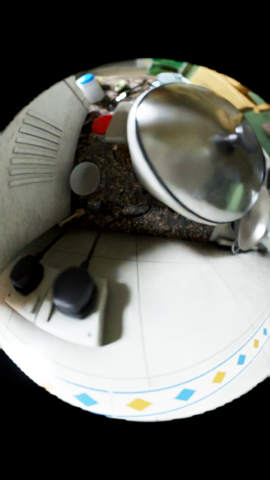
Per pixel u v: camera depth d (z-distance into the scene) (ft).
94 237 0.844
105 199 0.822
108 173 0.714
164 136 0.208
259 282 0.599
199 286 0.561
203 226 1.077
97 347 0.182
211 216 0.375
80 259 0.574
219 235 1.159
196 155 0.235
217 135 0.179
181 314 0.387
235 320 0.319
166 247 0.930
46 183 0.357
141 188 0.819
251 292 0.495
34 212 0.323
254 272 0.756
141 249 0.827
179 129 0.188
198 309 0.413
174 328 0.322
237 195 0.312
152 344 0.253
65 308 0.179
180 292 0.509
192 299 0.471
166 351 0.227
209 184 0.290
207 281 0.607
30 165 0.177
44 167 0.284
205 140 0.198
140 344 0.248
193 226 1.062
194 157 0.240
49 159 0.291
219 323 0.325
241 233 1.077
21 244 0.246
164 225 1.018
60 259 0.514
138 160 0.279
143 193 0.843
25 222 0.265
